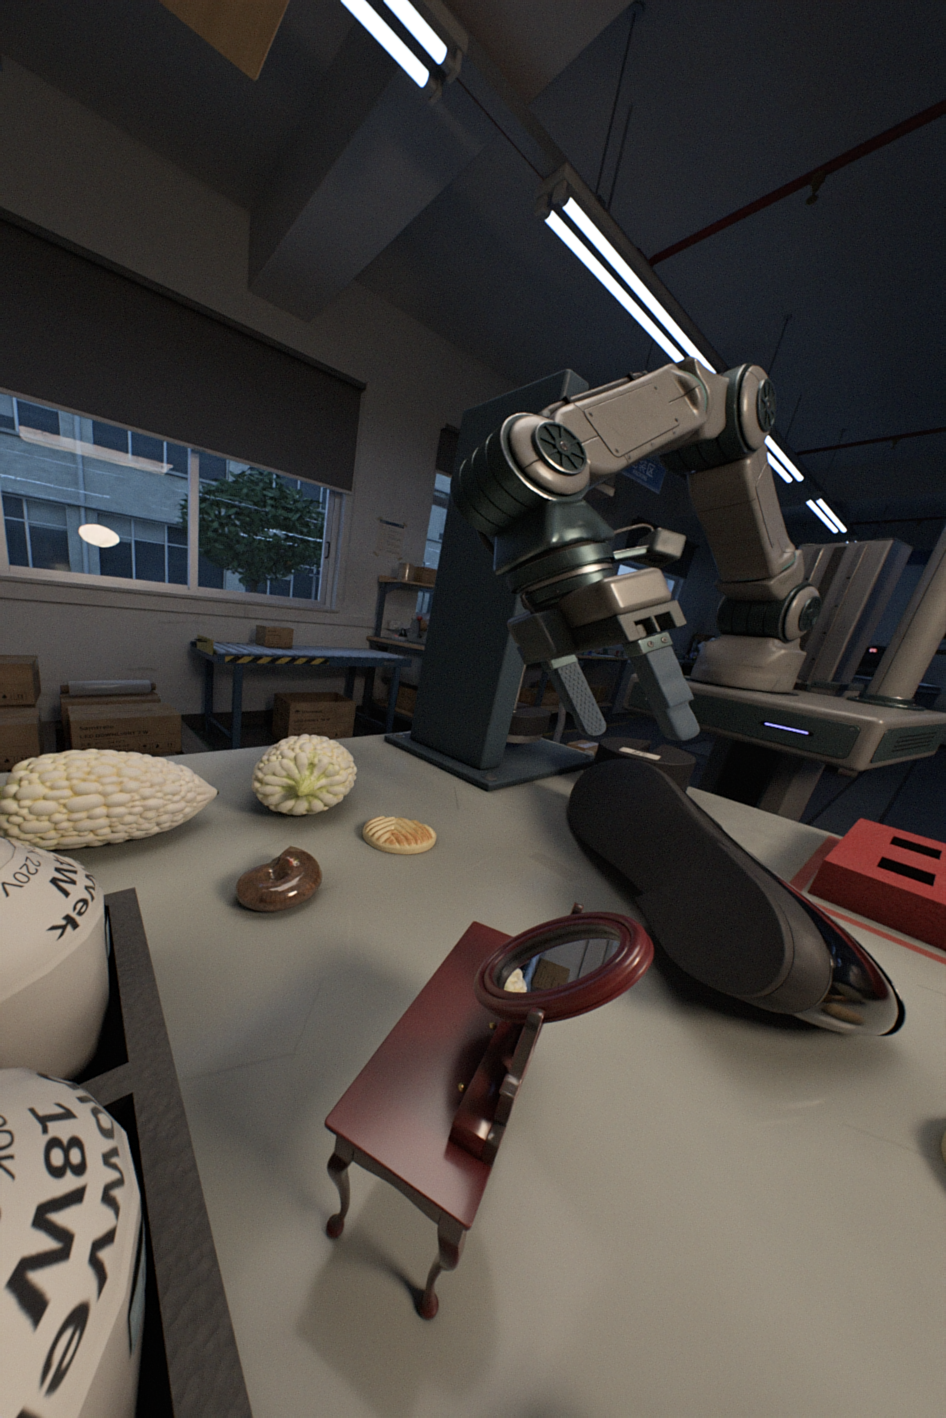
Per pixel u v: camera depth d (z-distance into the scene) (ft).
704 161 5.271
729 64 4.373
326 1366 0.338
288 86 4.960
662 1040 0.645
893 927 0.978
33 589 6.498
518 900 0.938
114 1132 0.262
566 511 0.865
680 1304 0.389
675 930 0.752
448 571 1.696
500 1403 0.330
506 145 5.328
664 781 1.081
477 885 0.976
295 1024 0.609
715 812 1.561
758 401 1.364
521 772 1.673
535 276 7.263
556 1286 0.392
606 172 5.515
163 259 6.247
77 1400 0.183
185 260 6.387
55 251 5.609
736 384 1.343
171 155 5.891
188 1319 0.274
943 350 7.946
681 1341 0.368
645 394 1.102
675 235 6.266
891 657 2.178
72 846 0.908
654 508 15.972
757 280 6.876
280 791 1.114
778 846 1.339
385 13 3.044
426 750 1.821
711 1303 0.391
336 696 9.277
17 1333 0.176
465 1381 0.338
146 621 7.563
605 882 1.043
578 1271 0.402
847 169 5.193
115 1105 0.388
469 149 4.493
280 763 1.105
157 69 4.931
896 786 9.859
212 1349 0.264
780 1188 0.481
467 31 3.251
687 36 4.204
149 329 6.364
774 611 2.123
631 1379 0.347
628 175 5.523
